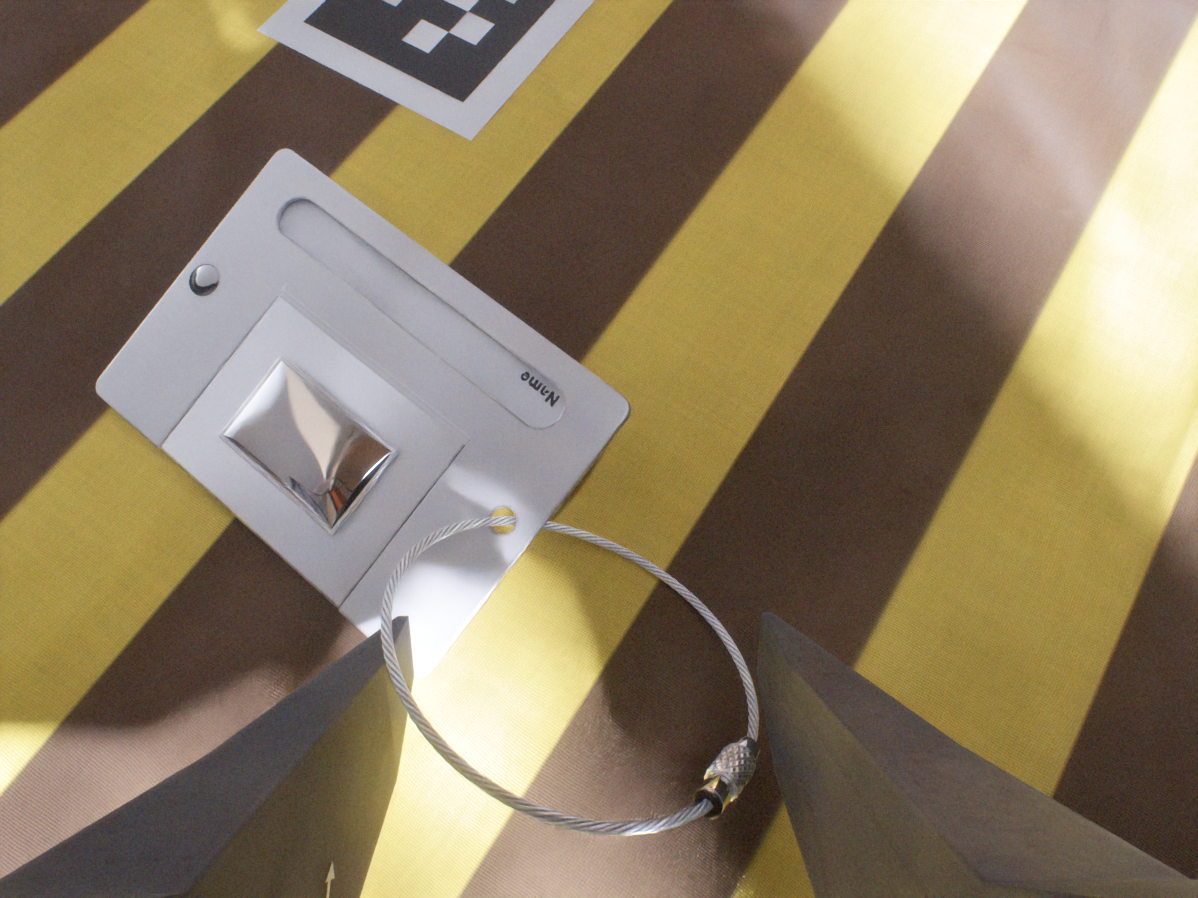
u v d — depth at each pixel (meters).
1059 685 0.135
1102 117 0.178
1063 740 0.131
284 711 0.095
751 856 0.126
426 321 0.145
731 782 0.108
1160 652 0.136
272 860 0.081
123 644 0.139
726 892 0.124
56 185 0.174
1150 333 0.158
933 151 0.175
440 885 0.125
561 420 0.137
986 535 0.144
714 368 0.157
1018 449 0.150
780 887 0.124
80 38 0.190
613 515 0.146
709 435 0.151
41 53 0.188
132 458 0.151
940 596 0.140
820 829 0.100
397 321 0.146
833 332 0.159
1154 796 0.128
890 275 0.164
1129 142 0.175
